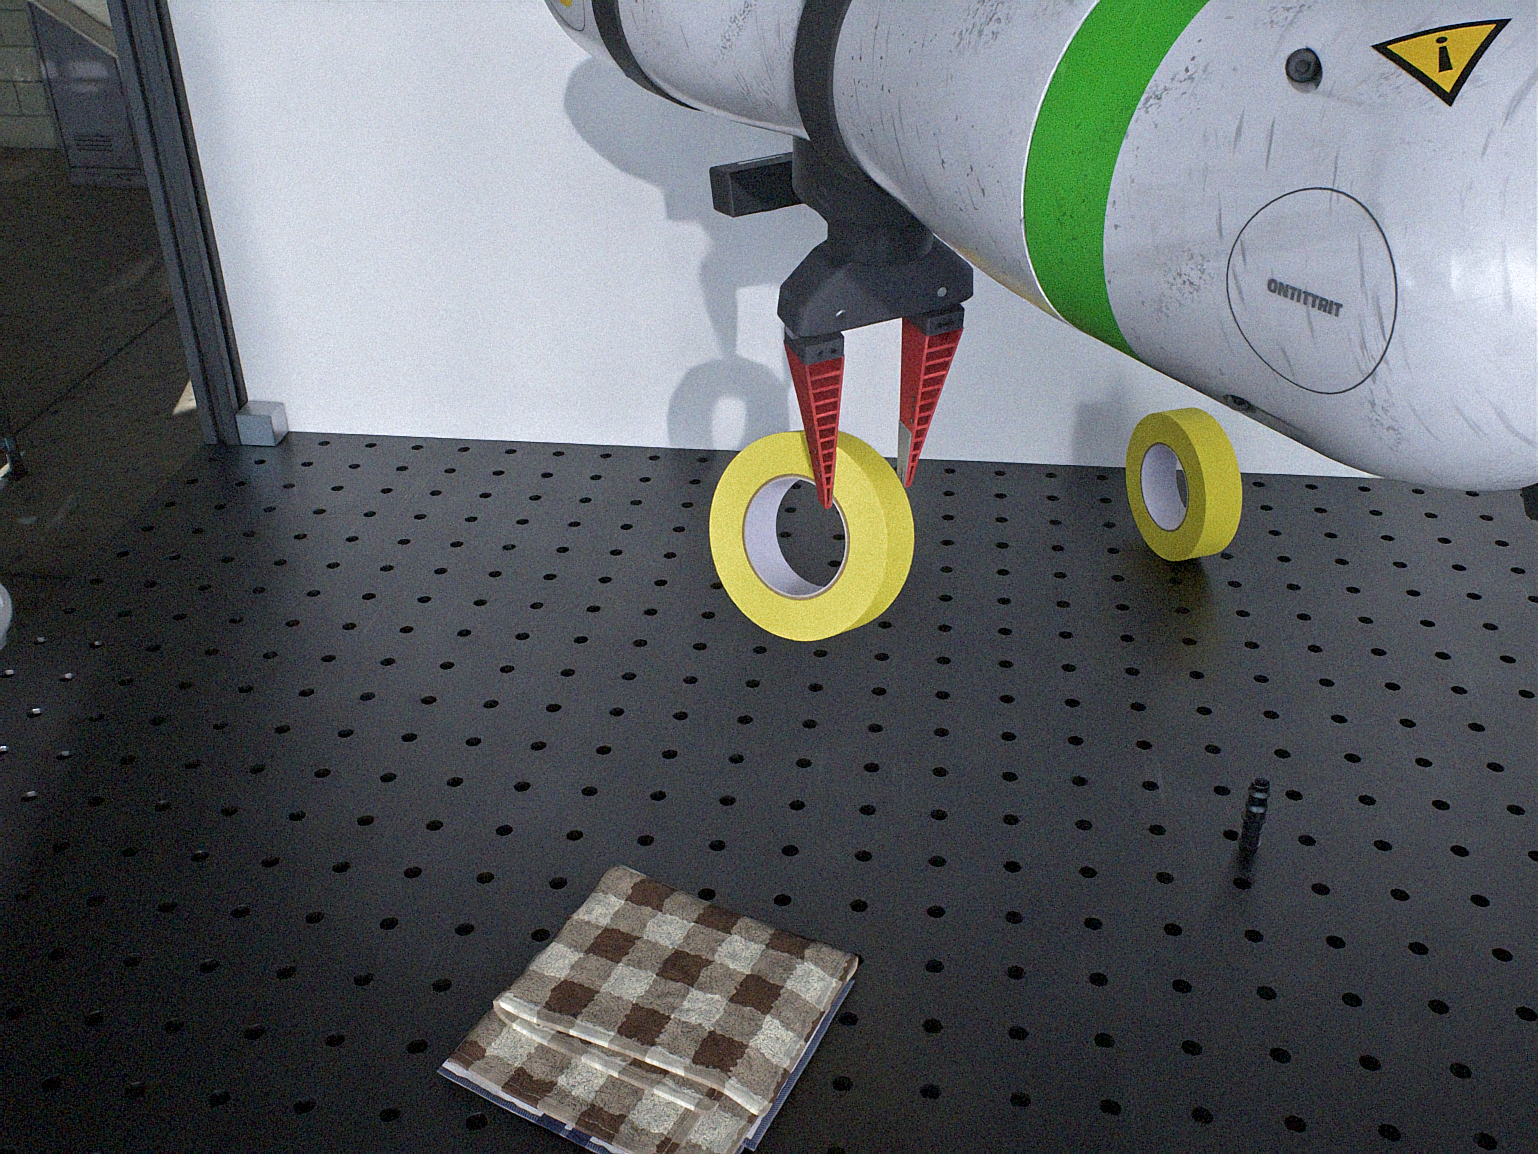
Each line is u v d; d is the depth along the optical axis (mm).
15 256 4735
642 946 962
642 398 1595
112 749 1178
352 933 1004
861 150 520
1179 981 963
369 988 962
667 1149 843
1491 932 994
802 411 918
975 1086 891
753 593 1009
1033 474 1559
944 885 1037
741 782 1135
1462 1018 932
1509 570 1385
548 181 1486
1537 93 327
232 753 1172
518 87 1443
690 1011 916
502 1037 910
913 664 1266
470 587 1379
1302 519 1471
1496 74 332
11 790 1136
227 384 1601
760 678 1251
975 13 448
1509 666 1254
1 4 5534
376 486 1552
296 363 1622
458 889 1039
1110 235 406
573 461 1596
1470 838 1073
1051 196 422
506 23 1414
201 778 1146
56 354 4054
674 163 1462
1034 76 423
